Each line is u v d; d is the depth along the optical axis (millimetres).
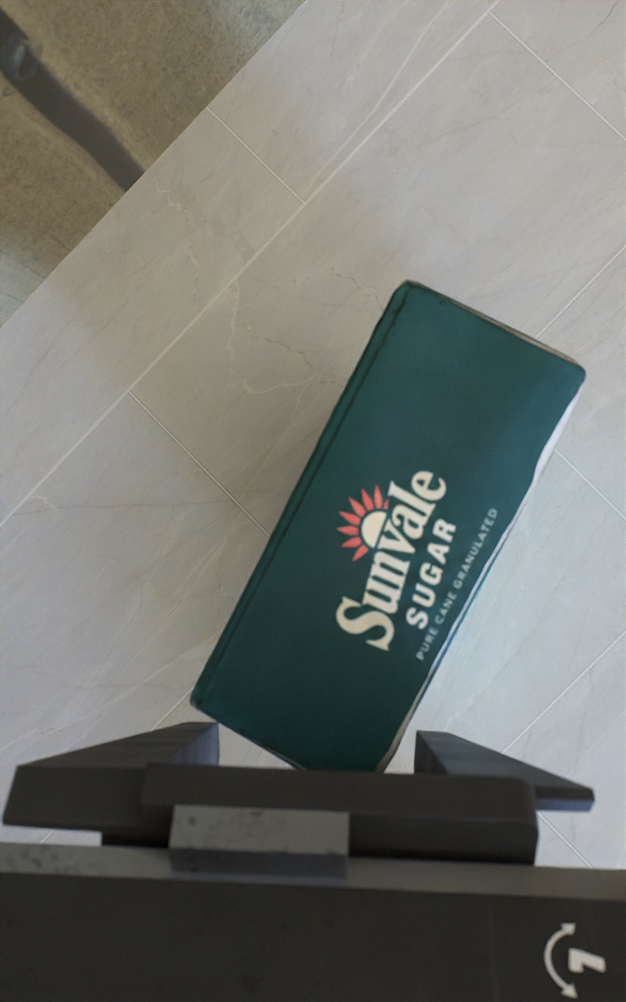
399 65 419
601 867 404
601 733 405
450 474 239
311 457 244
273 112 424
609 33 410
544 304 411
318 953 156
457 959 156
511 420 237
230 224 425
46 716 430
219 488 424
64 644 430
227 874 166
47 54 326
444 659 413
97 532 429
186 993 152
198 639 424
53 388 433
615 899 163
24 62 321
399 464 240
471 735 411
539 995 152
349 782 172
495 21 415
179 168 428
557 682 407
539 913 161
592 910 161
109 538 429
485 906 161
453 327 240
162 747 212
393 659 240
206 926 159
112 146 396
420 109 418
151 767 174
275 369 422
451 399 239
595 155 410
